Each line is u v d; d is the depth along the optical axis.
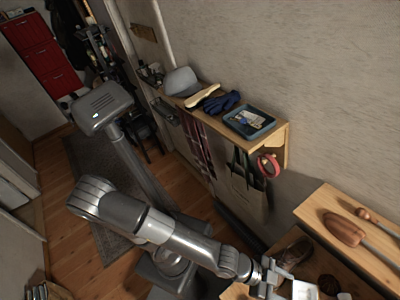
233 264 0.610
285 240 1.048
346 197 0.725
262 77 0.764
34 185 2.827
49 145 3.621
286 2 0.554
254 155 1.101
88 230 2.257
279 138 0.792
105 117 0.643
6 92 3.280
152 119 2.561
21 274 1.696
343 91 0.556
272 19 0.612
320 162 0.754
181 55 1.170
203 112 0.928
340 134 0.630
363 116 0.549
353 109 0.560
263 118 0.804
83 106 0.625
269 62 0.703
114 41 2.178
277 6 0.580
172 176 2.513
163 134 2.626
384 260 0.584
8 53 3.099
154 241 0.566
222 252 0.625
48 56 3.393
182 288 0.943
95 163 2.998
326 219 0.678
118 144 0.782
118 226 0.552
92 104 0.636
